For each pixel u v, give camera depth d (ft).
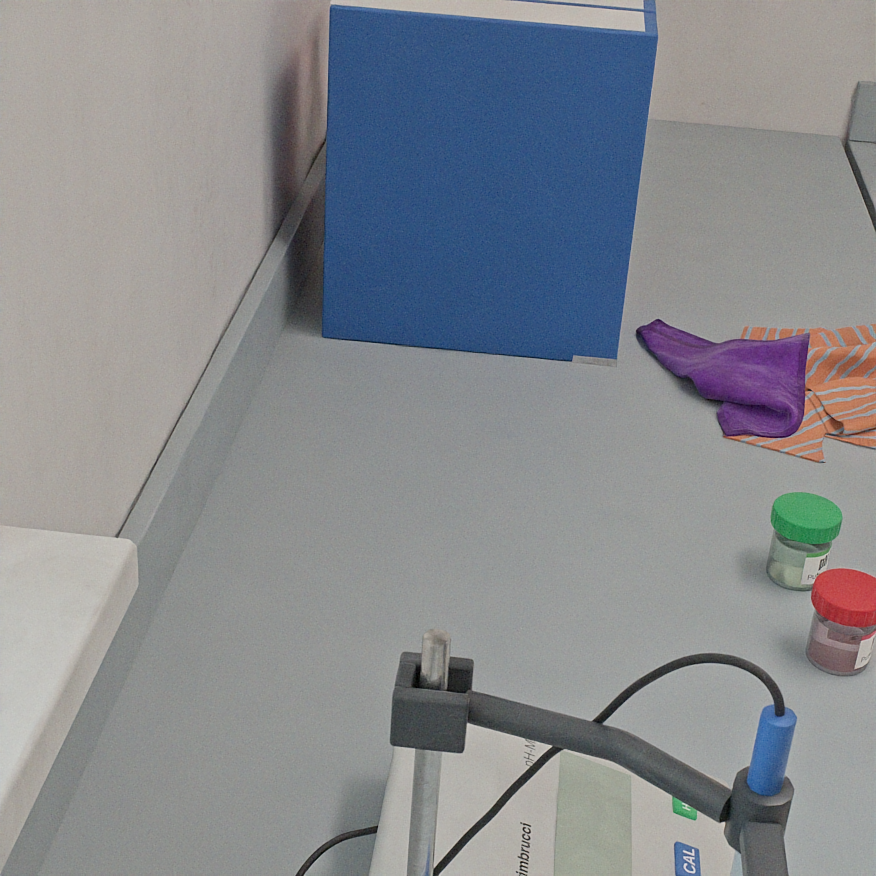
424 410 4.515
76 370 2.989
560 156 4.529
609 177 4.548
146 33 3.235
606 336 4.798
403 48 4.412
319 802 3.073
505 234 4.662
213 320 4.174
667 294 5.362
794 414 4.519
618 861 2.745
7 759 2.114
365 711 3.324
